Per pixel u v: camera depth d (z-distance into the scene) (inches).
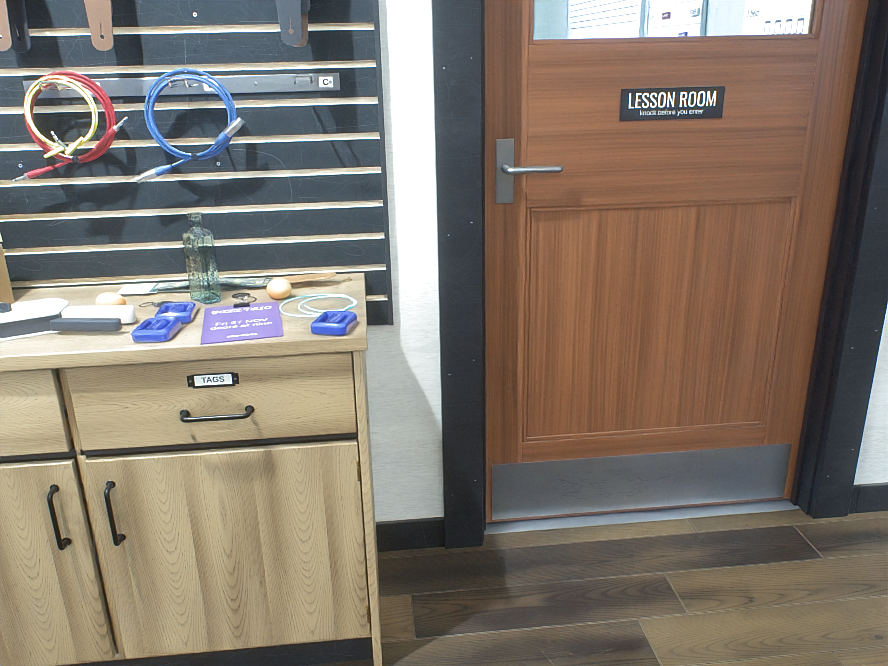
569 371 82.63
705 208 77.93
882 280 77.99
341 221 70.38
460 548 83.75
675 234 78.55
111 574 61.09
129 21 62.93
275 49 64.81
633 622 72.36
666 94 73.01
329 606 64.34
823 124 75.73
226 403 57.12
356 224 70.62
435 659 68.47
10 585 60.48
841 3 71.93
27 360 53.81
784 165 76.77
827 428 83.73
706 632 70.91
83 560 60.40
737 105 74.21
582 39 70.84
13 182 66.78
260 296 65.62
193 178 68.24
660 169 75.59
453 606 74.98
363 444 59.47
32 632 62.17
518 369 81.39
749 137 75.42
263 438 58.43
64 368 55.71
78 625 62.40
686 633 70.85
